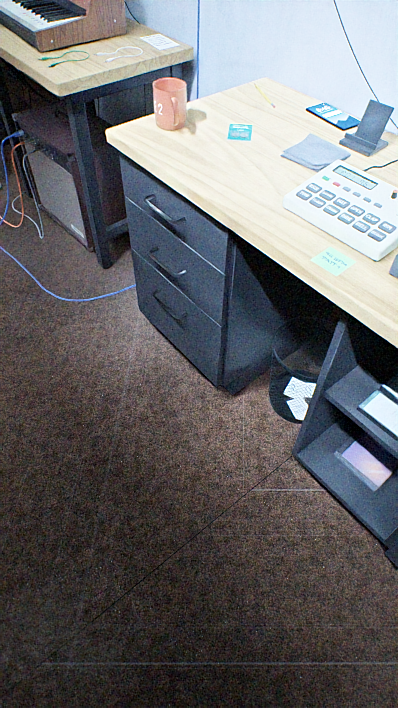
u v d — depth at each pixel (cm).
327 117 120.9
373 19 109.7
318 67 127.0
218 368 139.7
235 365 143.9
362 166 106.7
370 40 112.6
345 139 112.5
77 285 191.2
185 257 121.8
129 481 137.0
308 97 130.9
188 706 103.4
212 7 145.6
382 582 120.1
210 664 108.4
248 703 103.8
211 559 123.3
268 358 157.5
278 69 137.6
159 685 105.7
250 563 122.8
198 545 125.5
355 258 85.4
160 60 151.3
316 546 125.7
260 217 93.4
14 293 187.7
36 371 162.6
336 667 108.3
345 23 115.4
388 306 77.4
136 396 156.3
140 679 106.4
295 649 110.5
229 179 102.5
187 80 171.3
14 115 190.4
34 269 197.3
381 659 109.4
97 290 189.4
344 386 109.8
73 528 128.1
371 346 111.0
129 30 166.1
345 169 96.6
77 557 123.2
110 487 135.8
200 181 101.8
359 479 126.8
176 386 159.2
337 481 126.3
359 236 84.7
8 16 160.1
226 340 130.7
